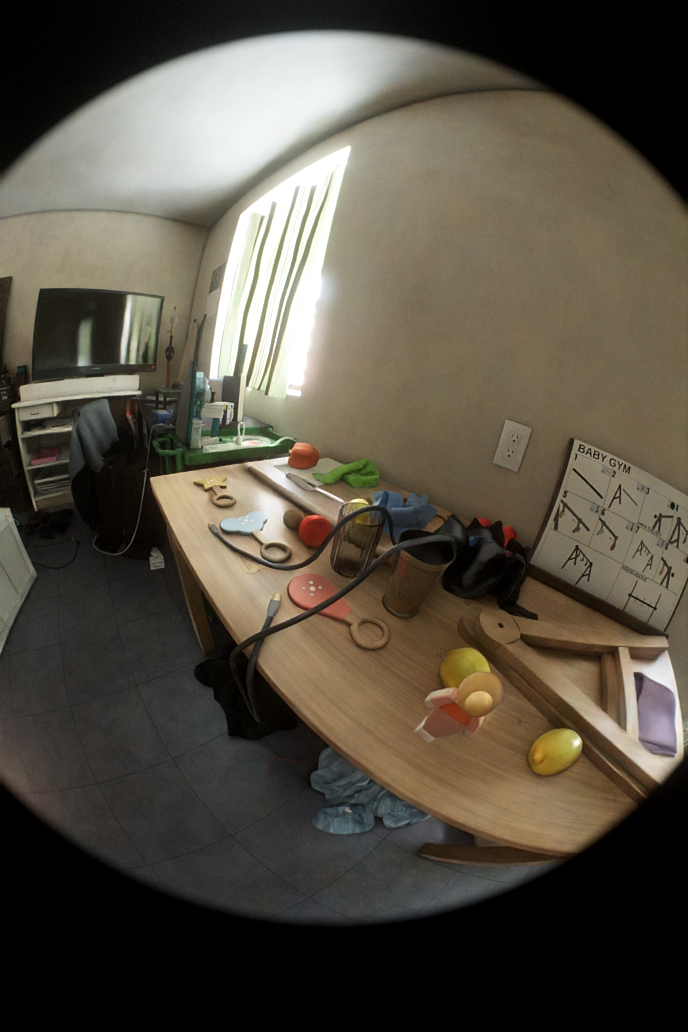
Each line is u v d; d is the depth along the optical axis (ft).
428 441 2.235
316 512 1.624
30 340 3.022
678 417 0.652
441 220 1.543
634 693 0.297
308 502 1.708
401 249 1.927
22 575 1.939
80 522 3.961
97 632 2.170
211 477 1.886
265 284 3.509
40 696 0.915
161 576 3.537
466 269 1.591
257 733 1.695
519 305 1.400
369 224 2.056
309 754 1.651
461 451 2.033
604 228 0.562
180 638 2.649
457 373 1.922
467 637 0.856
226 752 1.483
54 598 2.213
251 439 3.148
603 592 0.973
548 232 0.957
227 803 0.939
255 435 3.367
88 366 4.060
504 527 1.614
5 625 1.203
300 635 0.840
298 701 0.594
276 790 1.201
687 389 0.533
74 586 2.606
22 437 2.987
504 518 1.839
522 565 1.094
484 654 0.783
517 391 1.606
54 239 2.014
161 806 0.642
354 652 0.801
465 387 1.901
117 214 2.956
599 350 1.053
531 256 1.165
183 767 1.160
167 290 5.452
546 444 1.519
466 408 1.933
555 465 1.490
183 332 6.471
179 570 2.028
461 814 0.219
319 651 0.787
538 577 1.261
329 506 1.858
